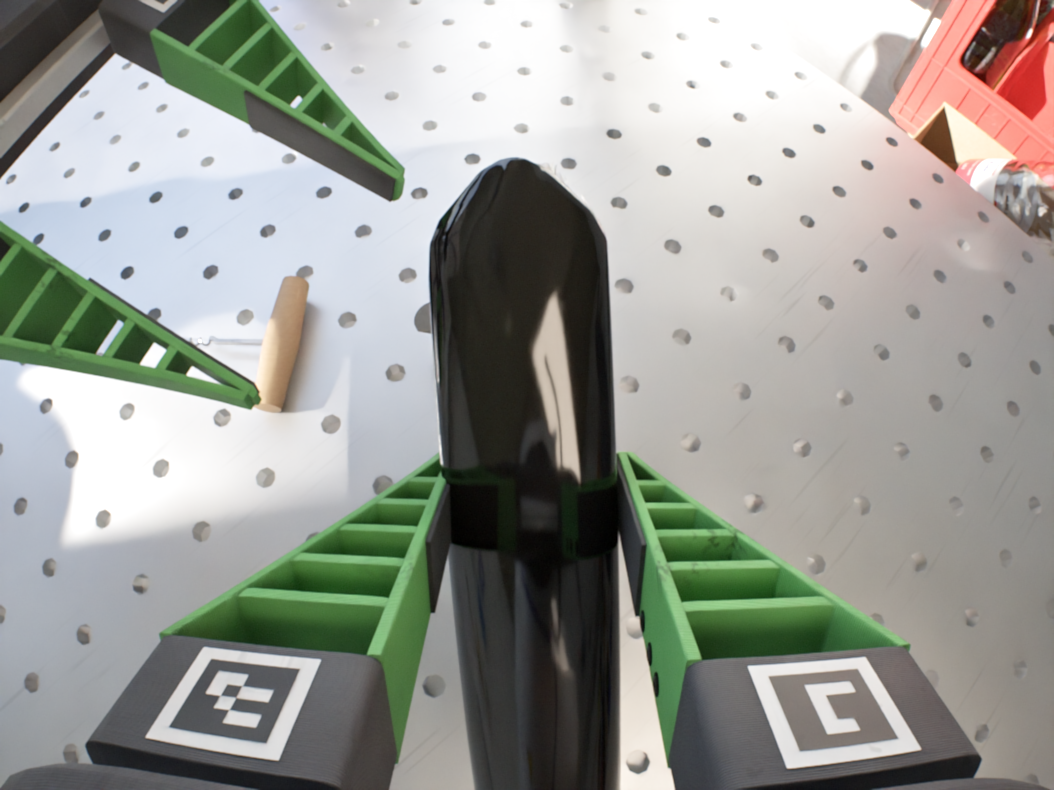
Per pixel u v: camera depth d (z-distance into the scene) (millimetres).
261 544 337
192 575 328
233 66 150
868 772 61
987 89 602
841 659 80
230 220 425
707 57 511
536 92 482
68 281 132
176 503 344
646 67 500
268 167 445
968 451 372
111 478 348
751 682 77
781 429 374
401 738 92
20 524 332
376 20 521
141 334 138
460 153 452
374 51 501
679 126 472
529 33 514
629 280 412
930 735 65
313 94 155
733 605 95
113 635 311
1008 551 347
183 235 431
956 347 403
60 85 144
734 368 389
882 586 337
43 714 289
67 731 287
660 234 428
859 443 372
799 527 351
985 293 423
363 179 165
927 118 696
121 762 62
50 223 425
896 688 74
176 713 68
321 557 108
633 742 304
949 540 348
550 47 507
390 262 412
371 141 159
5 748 280
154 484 348
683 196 443
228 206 430
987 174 578
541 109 474
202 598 324
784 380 387
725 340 397
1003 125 614
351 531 119
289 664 79
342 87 481
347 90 480
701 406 378
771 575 107
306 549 110
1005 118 609
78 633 312
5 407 363
